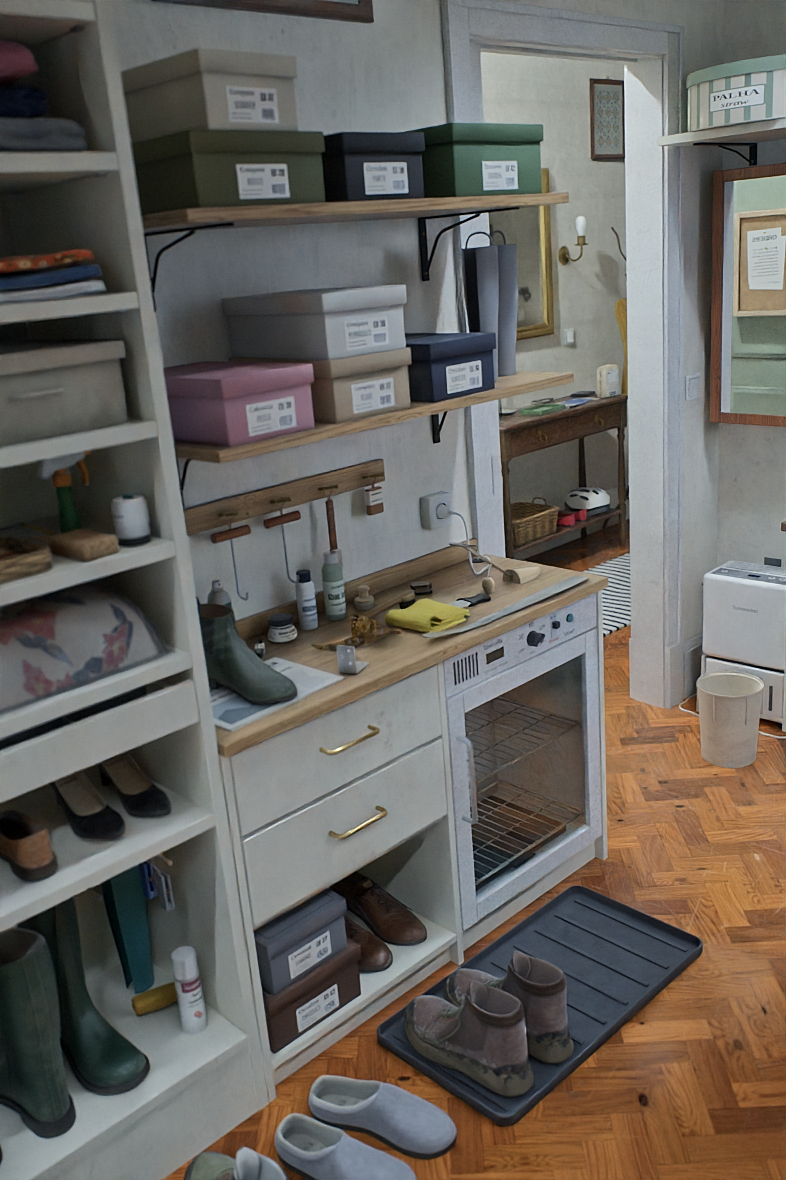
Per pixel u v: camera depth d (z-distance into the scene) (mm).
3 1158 1831
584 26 2844
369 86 2402
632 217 3334
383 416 2120
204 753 1892
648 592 3675
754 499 3677
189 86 1756
